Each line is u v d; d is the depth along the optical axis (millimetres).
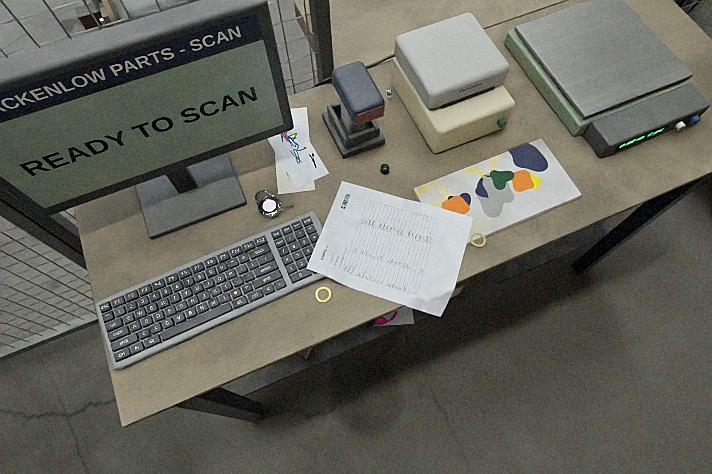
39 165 721
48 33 2427
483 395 1712
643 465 1619
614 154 998
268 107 818
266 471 1616
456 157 997
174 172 884
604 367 1750
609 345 1782
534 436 1657
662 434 1658
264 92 783
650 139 1013
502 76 932
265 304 868
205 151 850
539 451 1638
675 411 1688
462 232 923
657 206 1374
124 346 822
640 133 961
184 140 803
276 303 872
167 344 829
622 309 1837
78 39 611
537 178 971
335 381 1734
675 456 1630
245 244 892
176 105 730
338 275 881
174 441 1655
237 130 836
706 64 1095
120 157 776
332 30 1142
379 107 846
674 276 1890
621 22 1073
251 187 970
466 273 894
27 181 739
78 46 606
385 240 921
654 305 1843
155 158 812
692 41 1124
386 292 879
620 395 1710
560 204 947
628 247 1941
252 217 942
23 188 748
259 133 869
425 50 931
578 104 981
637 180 973
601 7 1092
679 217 1994
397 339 1794
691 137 1014
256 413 1550
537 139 1010
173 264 903
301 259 890
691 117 1000
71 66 605
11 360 1769
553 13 1085
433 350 1777
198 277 867
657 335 1796
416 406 1698
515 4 1175
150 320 838
